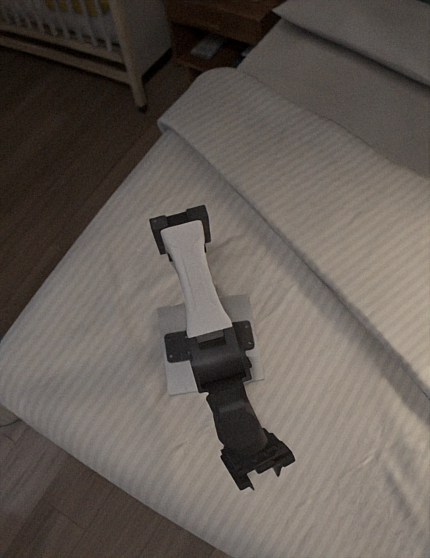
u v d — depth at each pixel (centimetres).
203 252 76.9
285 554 95.7
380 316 112.9
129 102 233.1
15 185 216.9
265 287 121.9
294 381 111.7
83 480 161.3
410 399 107.6
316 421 107.4
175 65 242.3
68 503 158.2
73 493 159.6
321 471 102.7
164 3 191.8
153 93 234.5
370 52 152.5
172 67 241.8
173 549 150.0
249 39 186.8
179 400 111.7
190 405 111.1
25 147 226.4
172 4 190.2
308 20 158.6
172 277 124.9
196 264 75.7
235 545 98.9
